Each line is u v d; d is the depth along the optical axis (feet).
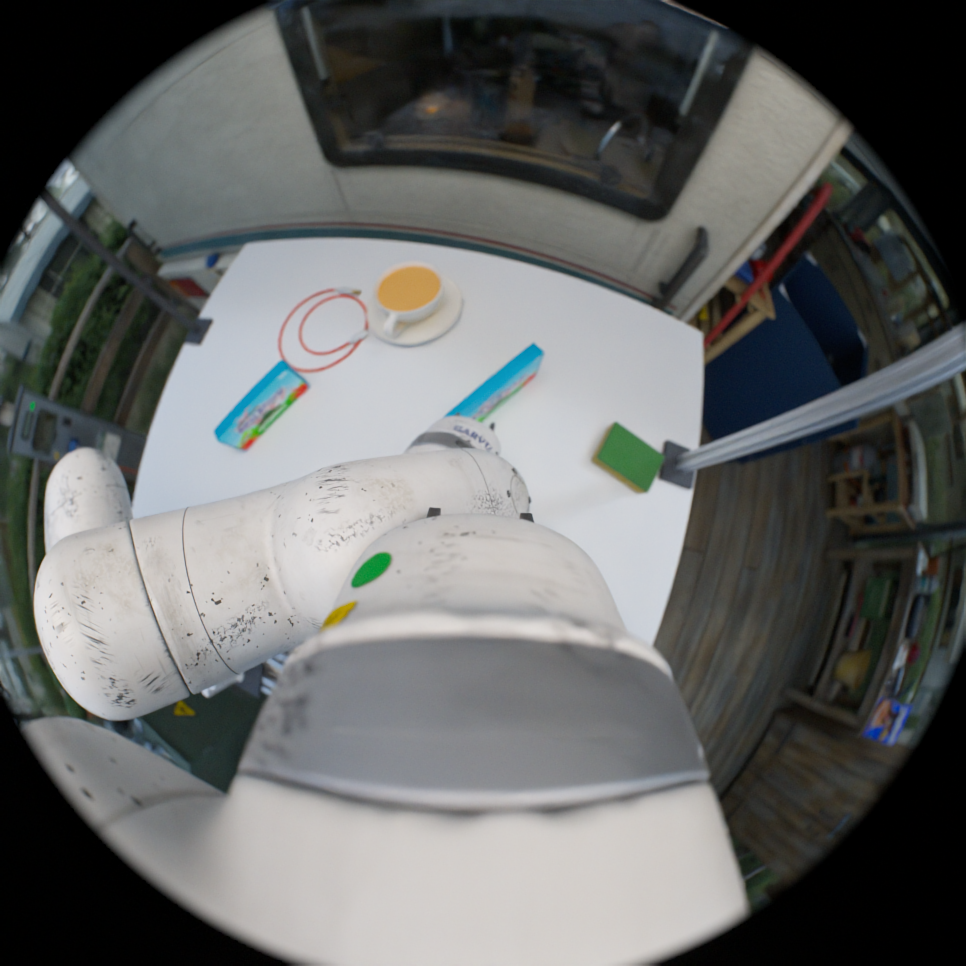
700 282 1.763
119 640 0.167
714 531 4.315
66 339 3.116
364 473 0.422
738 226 1.129
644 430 1.485
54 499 0.243
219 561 0.315
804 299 2.833
